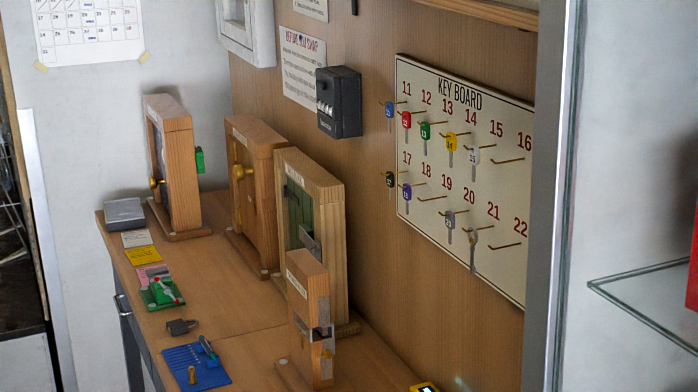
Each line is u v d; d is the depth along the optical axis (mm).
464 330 1433
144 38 2529
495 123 1213
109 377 2825
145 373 2874
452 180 1358
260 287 2021
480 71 1252
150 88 2582
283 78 2093
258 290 2007
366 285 1812
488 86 1238
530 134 1138
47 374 2810
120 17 2482
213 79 2652
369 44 1596
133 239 2304
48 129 2500
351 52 1681
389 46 1519
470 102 1267
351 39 1670
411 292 1606
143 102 2428
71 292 2682
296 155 1882
